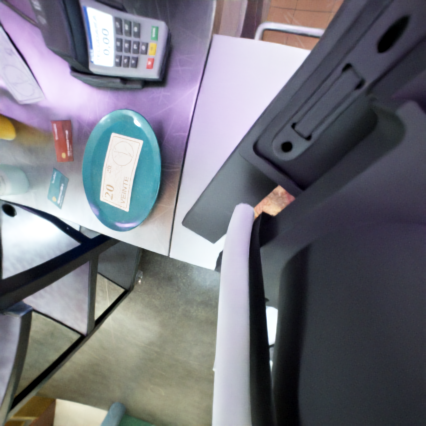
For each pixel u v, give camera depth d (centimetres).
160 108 28.5
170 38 23.8
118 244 121.0
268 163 5.6
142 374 196.4
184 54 25.5
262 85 25.5
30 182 36.4
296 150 5.1
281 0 87.2
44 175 35.3
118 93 28.5
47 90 30.1
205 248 33.9
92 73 26.0
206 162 29.9
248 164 6.4
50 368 72.1
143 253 142.5
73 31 22.5
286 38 91.0
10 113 32.5
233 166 6.6
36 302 84.5
